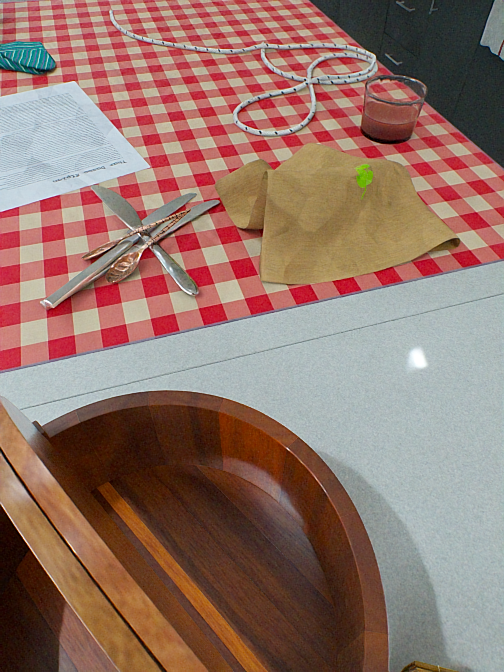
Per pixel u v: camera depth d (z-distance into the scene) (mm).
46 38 900
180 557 316
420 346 443
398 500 351
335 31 943
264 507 338
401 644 294
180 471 354
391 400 405
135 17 978
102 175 614
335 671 279
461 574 320
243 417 288
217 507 338
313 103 734
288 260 487
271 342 444
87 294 480
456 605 308
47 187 595
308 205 480
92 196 586
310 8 1025
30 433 198
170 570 311
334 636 289
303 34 932
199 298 478
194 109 732
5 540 291
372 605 225
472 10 1885
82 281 467
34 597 301
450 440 382
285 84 791
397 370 425
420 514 345
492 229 553
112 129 689
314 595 303
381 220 555
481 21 1854
